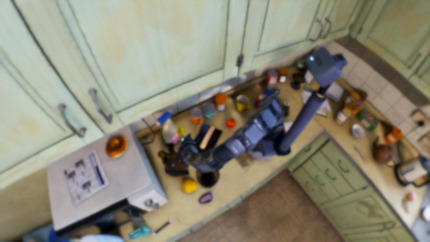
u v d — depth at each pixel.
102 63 0.317
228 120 1.072
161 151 0.770
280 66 1.401
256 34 0.509
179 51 0.411
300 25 0.598
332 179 1.188
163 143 1.024
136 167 0.657
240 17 0.429
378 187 0.858
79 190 0.570
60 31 0.224
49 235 0.938
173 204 0.821
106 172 0.633
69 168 0.619
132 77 0.386
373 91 1.172
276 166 0.961
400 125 1.042
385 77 1.039
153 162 0.950
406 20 0.597
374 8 0.717
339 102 1.282
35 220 0.960
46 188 0.837
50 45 0.227
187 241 1.410
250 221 1.538
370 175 0.910
